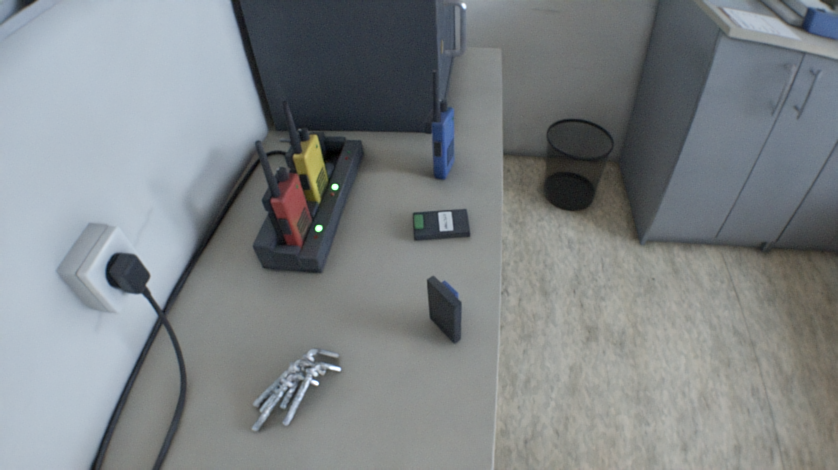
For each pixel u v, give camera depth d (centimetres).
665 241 164.3
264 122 82.7
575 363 133.0
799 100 107.7
